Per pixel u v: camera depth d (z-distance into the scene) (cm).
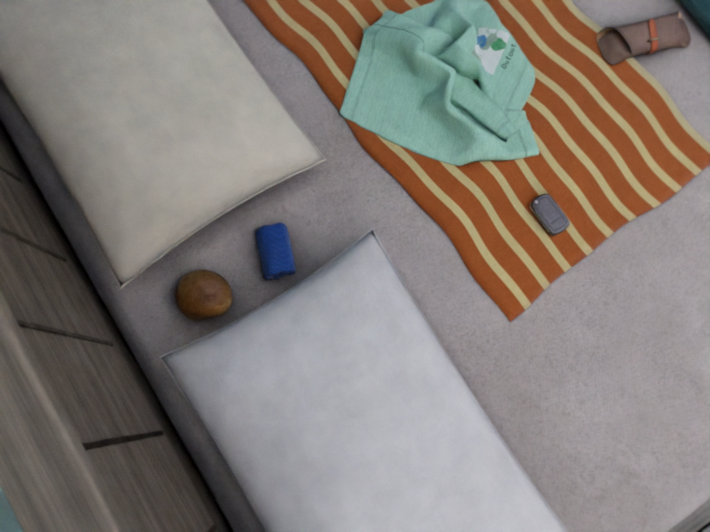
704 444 105.0
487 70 118.5
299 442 92.1
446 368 97.3
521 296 110.1
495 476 92.8
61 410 62.3
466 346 108.3
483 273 110.9
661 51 120.5
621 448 104.8
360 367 94.4
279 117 106.8
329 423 92.5
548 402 106.4
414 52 113.7
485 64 118.5
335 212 113.6
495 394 106.6
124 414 90.8
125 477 78.2
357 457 91.2
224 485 103.7
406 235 112.6
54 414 60.8
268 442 93.0
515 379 107.2
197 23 108.5
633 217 113.2
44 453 59.9
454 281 110.8
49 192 115.0
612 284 110.8
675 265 111.6
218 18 114.2
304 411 93.0
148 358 108.3
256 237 109.3
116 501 72.0
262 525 95.9
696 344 108.5
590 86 118.7
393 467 91.3
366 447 91.6
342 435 92.0
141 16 106.9
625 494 103.3
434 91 116.1
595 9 122.4
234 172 104.1
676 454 104.7
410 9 122.1
